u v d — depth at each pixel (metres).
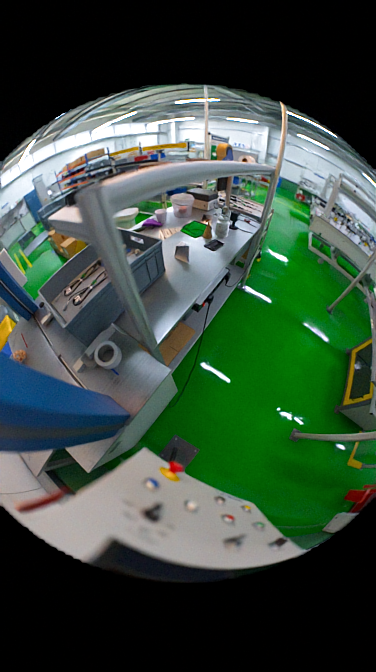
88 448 0.514
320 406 1.287
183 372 1.523
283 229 2.836
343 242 1.591
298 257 2.357
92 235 0.238
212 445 1.219
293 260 2.298
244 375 1.496
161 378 0.663
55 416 0.204
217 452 1.186
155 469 0.305
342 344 1.597
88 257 0.807
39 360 0.686
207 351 1.611
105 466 1.093
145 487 0.203
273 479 0.997
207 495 0.280
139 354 0.709
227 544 0.085
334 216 1.702
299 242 2.629
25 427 0.142
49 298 0.712
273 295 1.924
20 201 2.744
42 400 0.191
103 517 0.082
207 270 0.929
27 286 2.194
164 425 1.308
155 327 0.766
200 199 1.254
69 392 0.321
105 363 0.640
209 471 1.103
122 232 0.833
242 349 1.613
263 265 2.182
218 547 0.078
